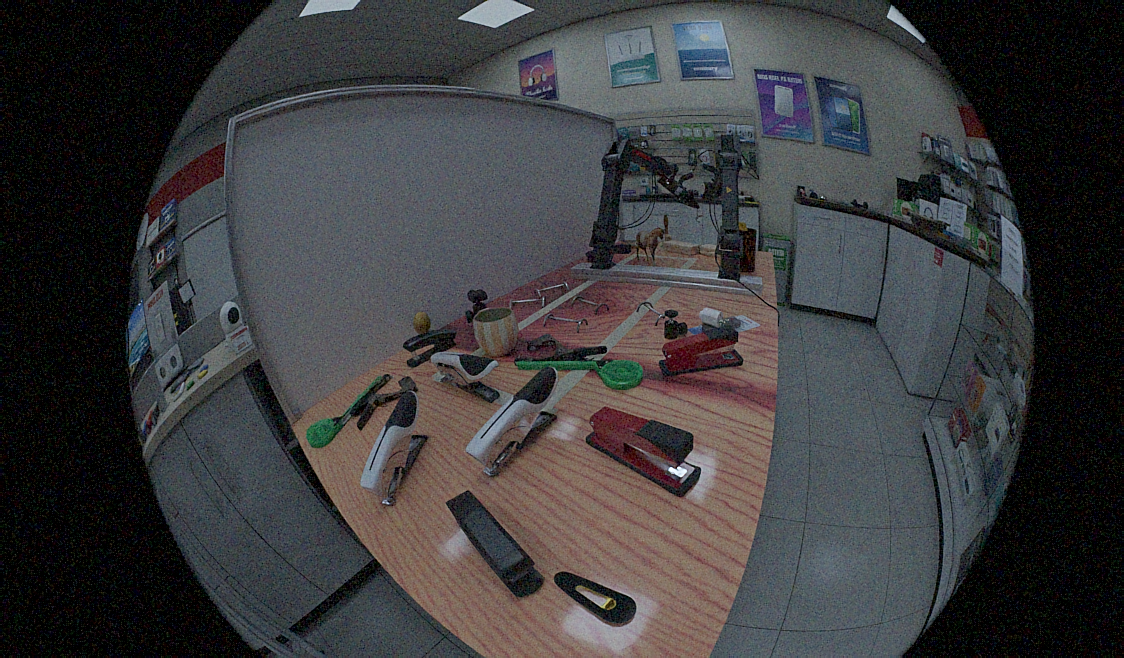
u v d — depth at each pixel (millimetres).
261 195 356
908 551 471
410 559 271
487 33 2419
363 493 354
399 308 744
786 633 482
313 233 499
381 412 531
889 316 1706
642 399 523
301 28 720
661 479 361
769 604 609
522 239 1106
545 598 241
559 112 1126
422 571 259
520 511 345
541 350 705
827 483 963
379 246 660
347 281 602
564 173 1240
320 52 1334
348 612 579
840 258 2032
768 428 417
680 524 307
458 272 895
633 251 1498
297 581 454
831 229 1985
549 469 406
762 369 553
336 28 1100
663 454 351
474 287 959
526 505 353
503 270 1055
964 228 700
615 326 779
